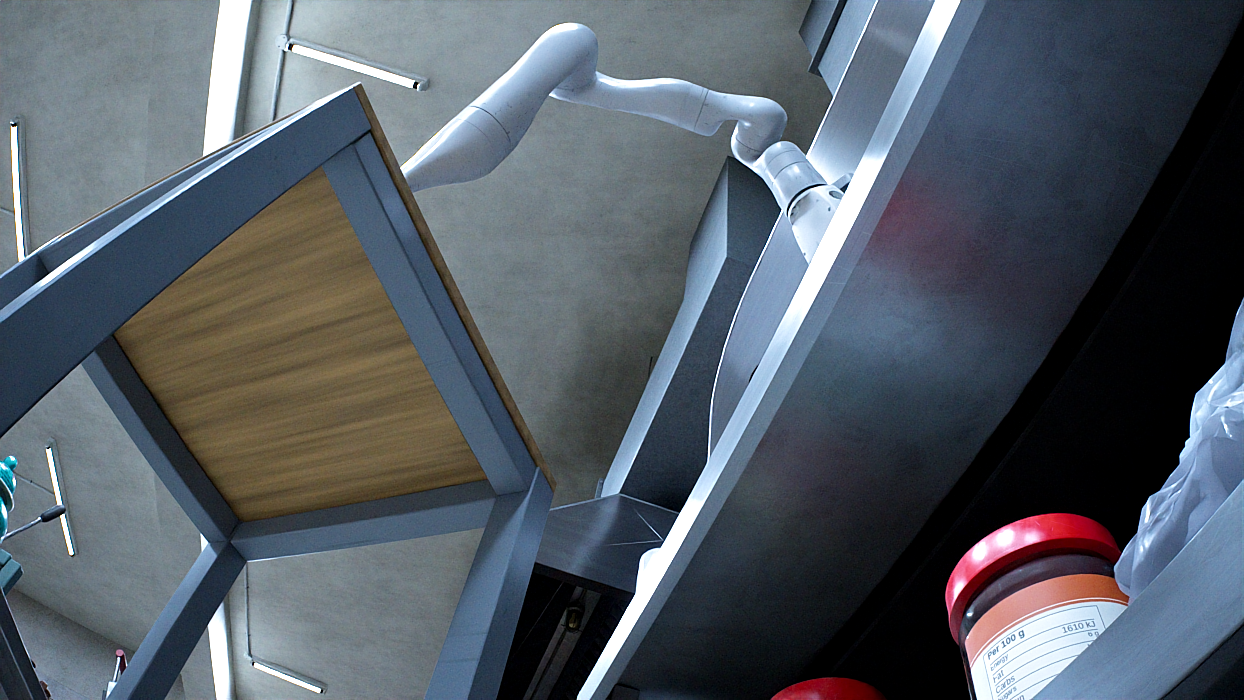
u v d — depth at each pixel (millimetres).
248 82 3091
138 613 5395
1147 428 682
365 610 4839
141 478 4513
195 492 822
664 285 3383
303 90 3097
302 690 5542
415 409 754
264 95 3123
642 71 2922
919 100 560
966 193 638
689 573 908
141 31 3008
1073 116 588
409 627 4866
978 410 747
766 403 717
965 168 627
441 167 1022
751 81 2891
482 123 1050
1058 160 610
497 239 3361
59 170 3419
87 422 4329
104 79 3141
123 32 3015
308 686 5367
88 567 5193
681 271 3339
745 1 2738
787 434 788
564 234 3314
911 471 795
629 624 928
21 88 3196
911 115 567
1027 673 363
